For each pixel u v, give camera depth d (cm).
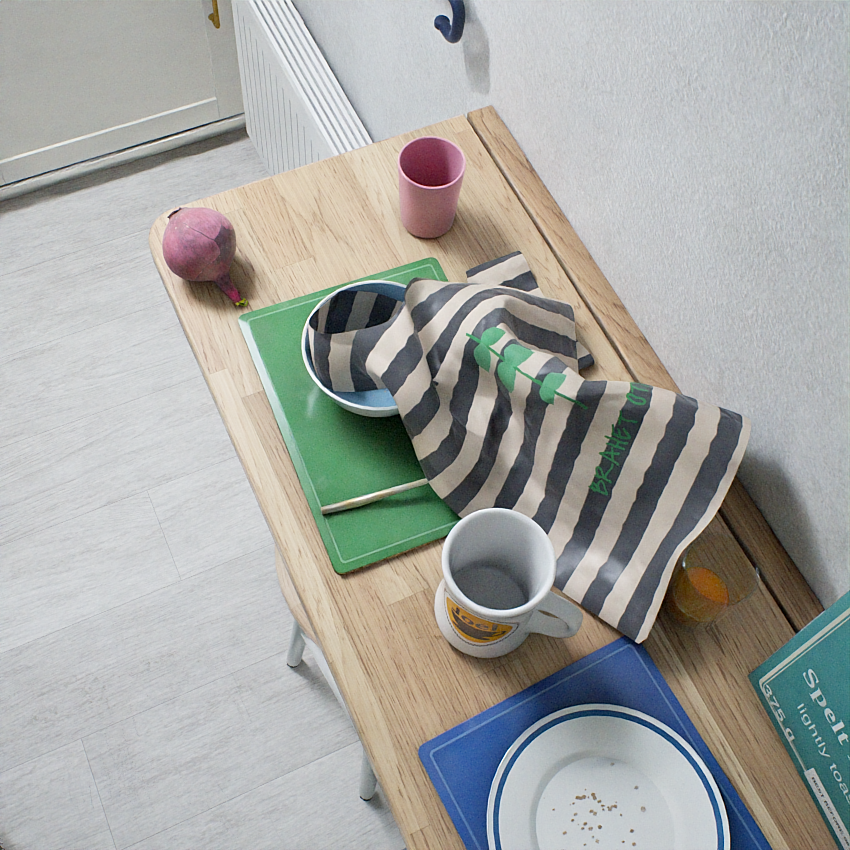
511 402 92.7
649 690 88.9
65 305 214.5
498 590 92.3
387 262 109.2
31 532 191.4
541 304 100.3
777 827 84.8
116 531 192.3
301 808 171.5
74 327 212.2
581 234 111.5
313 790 172.9
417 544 94.2
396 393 90.0
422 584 93.1
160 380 207.4
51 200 226.8
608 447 89.2
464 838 83.0
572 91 102.5
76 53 199.8
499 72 115.8
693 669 90.5
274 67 171.9
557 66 103.5
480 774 85.2
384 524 95.0
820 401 83.8
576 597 92.4
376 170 114.8
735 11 76.6
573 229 112.2
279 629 185.2
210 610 186.2
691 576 91.3
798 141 75.3
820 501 88.7
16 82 199.4
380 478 97.1
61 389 205.4
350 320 100.5
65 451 199.3
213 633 184.3
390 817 171.4
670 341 102.3
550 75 105.4
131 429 202.1
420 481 95.2
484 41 116.5
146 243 222.6
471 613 81.6
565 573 93.2
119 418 203.1
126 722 176.5
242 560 190.8
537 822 83.2
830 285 77.7
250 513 195.1
